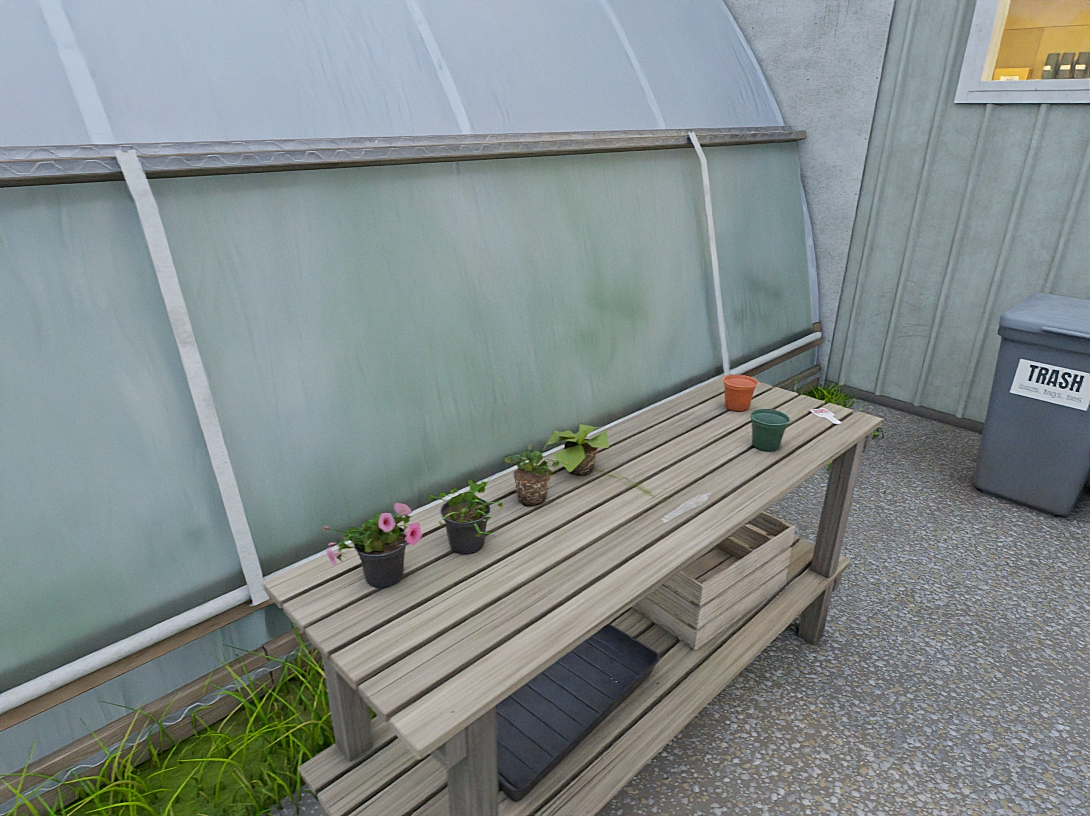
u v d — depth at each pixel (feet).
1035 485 9.994
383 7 8.114
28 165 5.218
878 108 12.355
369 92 7.645
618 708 5.639
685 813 5.766
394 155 7.302
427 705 3.530
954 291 12.284
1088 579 8.672
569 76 9.799
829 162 13.169
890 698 6.903
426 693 3.659
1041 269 11.273
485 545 4.821
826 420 6.787
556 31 9.929
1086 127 10.384
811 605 7.457
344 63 7.529
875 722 6.632
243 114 6.702
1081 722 6.644
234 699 6.655
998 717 6.694
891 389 13.565
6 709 5.178
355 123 7.472
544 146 8.727
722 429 6.584
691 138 10.648
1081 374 9.078
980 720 6.660
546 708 5.625
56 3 6.013
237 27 6.878
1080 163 10.550
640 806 5.822
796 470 5.845
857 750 6.341
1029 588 8.503
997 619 7.982
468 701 3.555
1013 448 10.028
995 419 10.062
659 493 5.484
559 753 5.008
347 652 3.869
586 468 5.692
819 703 6.841
